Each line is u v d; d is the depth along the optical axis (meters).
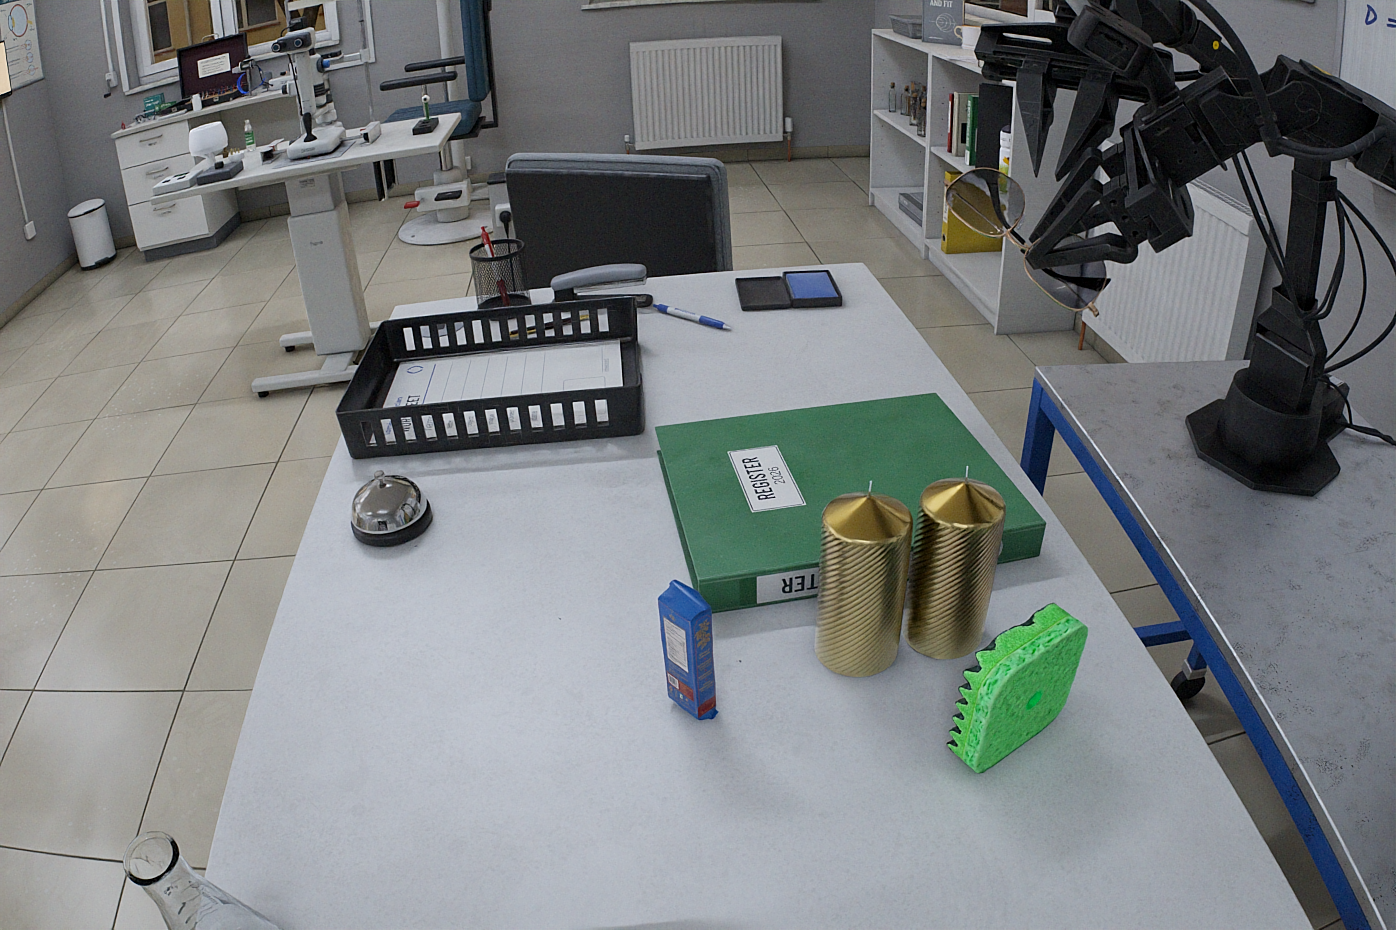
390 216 4.416
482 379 1.119
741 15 4.507
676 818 0.586
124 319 3.511
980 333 2.962
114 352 3.193
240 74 4.140
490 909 0.520
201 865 1.280
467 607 0.776
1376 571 0.778
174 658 1.723
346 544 0.854
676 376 1.129
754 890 0.535
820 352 1.175
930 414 0.968
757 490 0.852
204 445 2.506
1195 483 0.934
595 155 1.547
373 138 2.502
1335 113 0.409
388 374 1.158
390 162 4.061
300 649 0.726
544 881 0.541
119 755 1.471
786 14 4.532
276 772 0.608
